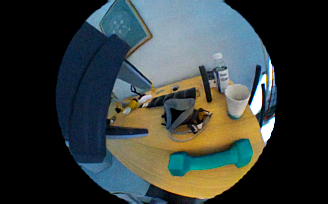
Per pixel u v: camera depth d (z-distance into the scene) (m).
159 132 0.267
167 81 0.652
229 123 0.160
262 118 0.151
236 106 0.126
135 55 0.583
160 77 0.649
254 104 0.435
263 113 0.148
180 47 0.452
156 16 0.338
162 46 0.482
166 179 0.114
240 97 0.152
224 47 0.340
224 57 0.380
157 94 0.585
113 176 0.608
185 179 0.100
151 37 0.446
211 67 0.460
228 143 0.121
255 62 0.264
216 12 0.203
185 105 0.243
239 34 0.226
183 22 0.332
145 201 0.145
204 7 0.210
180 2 0.229
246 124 0.121
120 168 0.761
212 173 0.086
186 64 0.514
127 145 0.267
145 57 0.572
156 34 0.433
